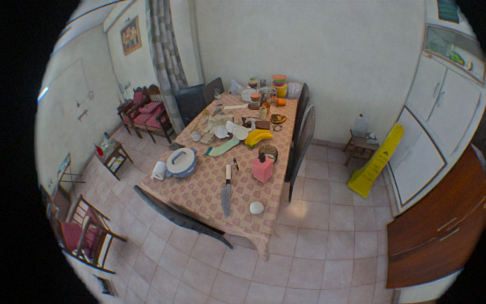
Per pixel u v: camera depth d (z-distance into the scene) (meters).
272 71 1.510
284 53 1.339
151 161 1.747
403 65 0.962
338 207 1.321
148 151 1.901
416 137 0.997
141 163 1.699
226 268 0.881
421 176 0.833
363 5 0.731
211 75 1.693
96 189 1.128
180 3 0.928
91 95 1.362
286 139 1.010
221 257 0.957
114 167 1.377
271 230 0.562
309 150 1.964
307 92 1.220
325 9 0.907
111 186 1.275
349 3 0.776
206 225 0.807
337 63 1.258
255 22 1.156
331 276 0.789
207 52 1.476
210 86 1.445
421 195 0.772
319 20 1.007
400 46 0.843
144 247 0.837
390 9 0.615
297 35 1.174
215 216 0.598
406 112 1.195
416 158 0.962
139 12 0.974
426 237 0.417
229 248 1.032
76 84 0.794
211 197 0.673
